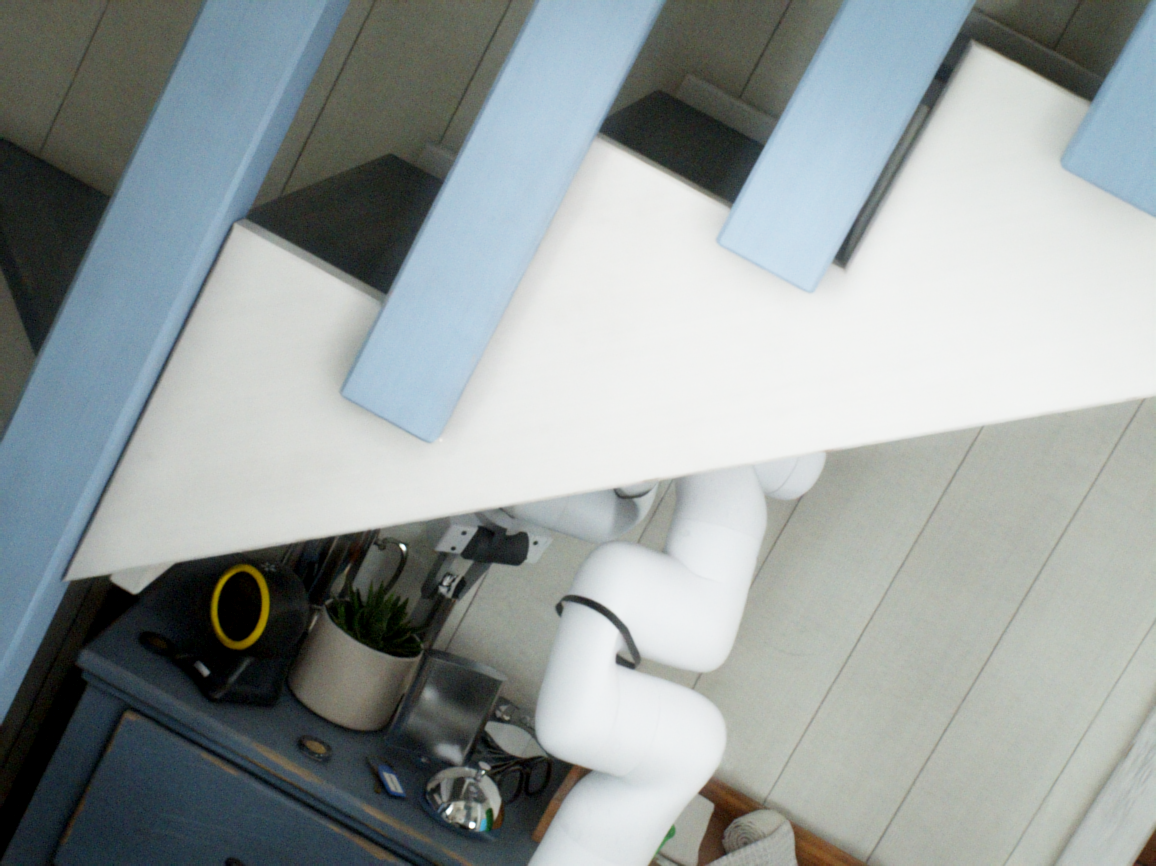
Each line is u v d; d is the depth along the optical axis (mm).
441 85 2771
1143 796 2790
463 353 1971
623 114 2371
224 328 2039
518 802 2633
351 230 2323
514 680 2898
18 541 2063
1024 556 2773
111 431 2030
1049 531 2763
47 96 2846
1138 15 2637
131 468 2076
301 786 2458
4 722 3013
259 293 2028
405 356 1979
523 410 2013
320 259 2050
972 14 2625
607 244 1974
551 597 2871
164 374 2055
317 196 2384
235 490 2066
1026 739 2815
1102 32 2646
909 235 1935
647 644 2164
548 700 2148
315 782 2455
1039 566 2773
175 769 2483
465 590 2795
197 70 1958
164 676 2497
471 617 2891
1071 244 1917
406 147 2792
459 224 1950
